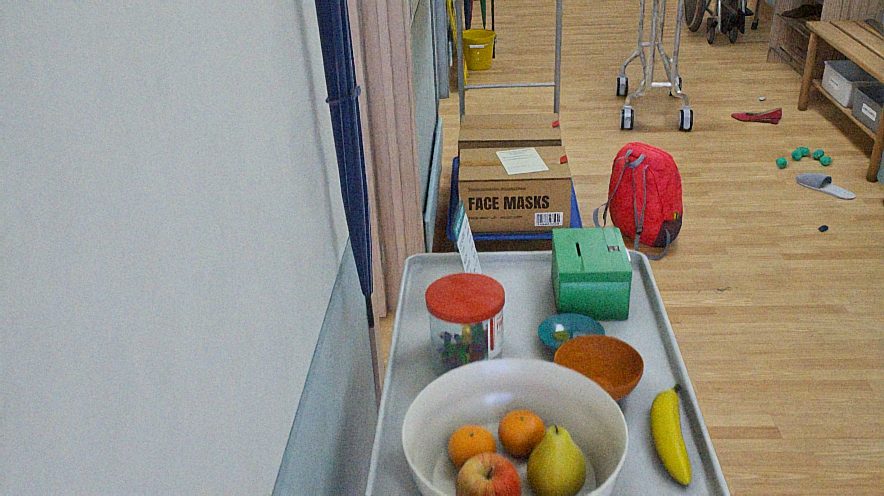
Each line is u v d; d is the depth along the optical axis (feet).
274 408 2.933
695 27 18.436
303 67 3.491
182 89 2.105
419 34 9.437
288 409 3.132
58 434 1.477
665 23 19.656
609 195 10.249
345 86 3.595
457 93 15.890
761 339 8.551
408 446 3.075
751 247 10.213
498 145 10.222
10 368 1.334
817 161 12.351
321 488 3.682
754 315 8.934
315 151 3.701
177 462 2.028
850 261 9.813
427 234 9.216
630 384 3.436
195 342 2.165
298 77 3.395
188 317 2.119
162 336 1.950
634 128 13.865
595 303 4.093
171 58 2.036
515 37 19.206
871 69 11.493
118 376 1.717
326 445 3.809
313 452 3.533
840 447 7.140
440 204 11.677
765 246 10.218
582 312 4.124
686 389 3.565
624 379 3.642
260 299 2.780
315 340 3.631
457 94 15.838
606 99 15.188
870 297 9.129
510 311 4.258
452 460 3.205
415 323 4.203
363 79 7.842
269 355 2.880
